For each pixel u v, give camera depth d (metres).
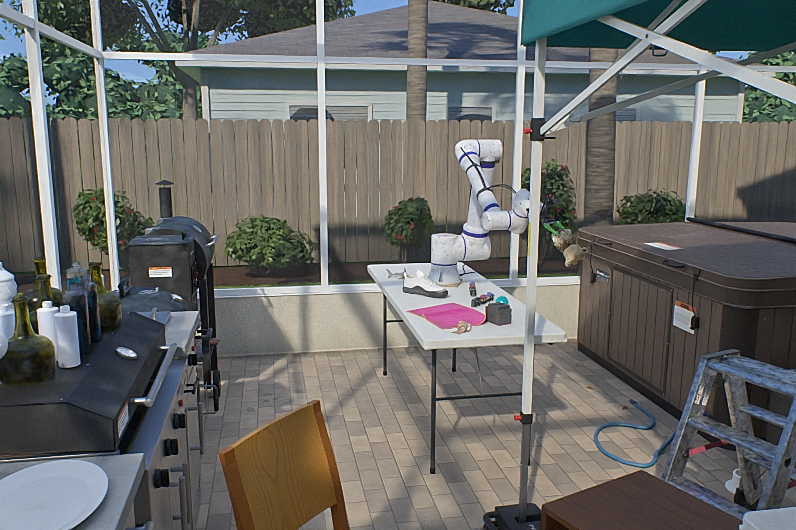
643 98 2.601
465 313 3.528
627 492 1.971
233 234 8.082
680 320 3.994
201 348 4.507
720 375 3.657
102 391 1.728
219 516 3.034
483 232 4.156
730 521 1.825
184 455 2.481
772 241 4.473
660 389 4.225
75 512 1.371
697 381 2.761
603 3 1.899
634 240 4.649
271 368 4.939
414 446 3.715
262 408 4.222
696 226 5.206
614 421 4.043
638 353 4.467
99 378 1.789
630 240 4.653
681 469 2.788
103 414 1.621
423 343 3.105
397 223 8.054
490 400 4.357
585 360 5.128
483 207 3.660
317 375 4.799
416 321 3.392
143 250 3.831
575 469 3.465
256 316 5.194
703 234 4.828
